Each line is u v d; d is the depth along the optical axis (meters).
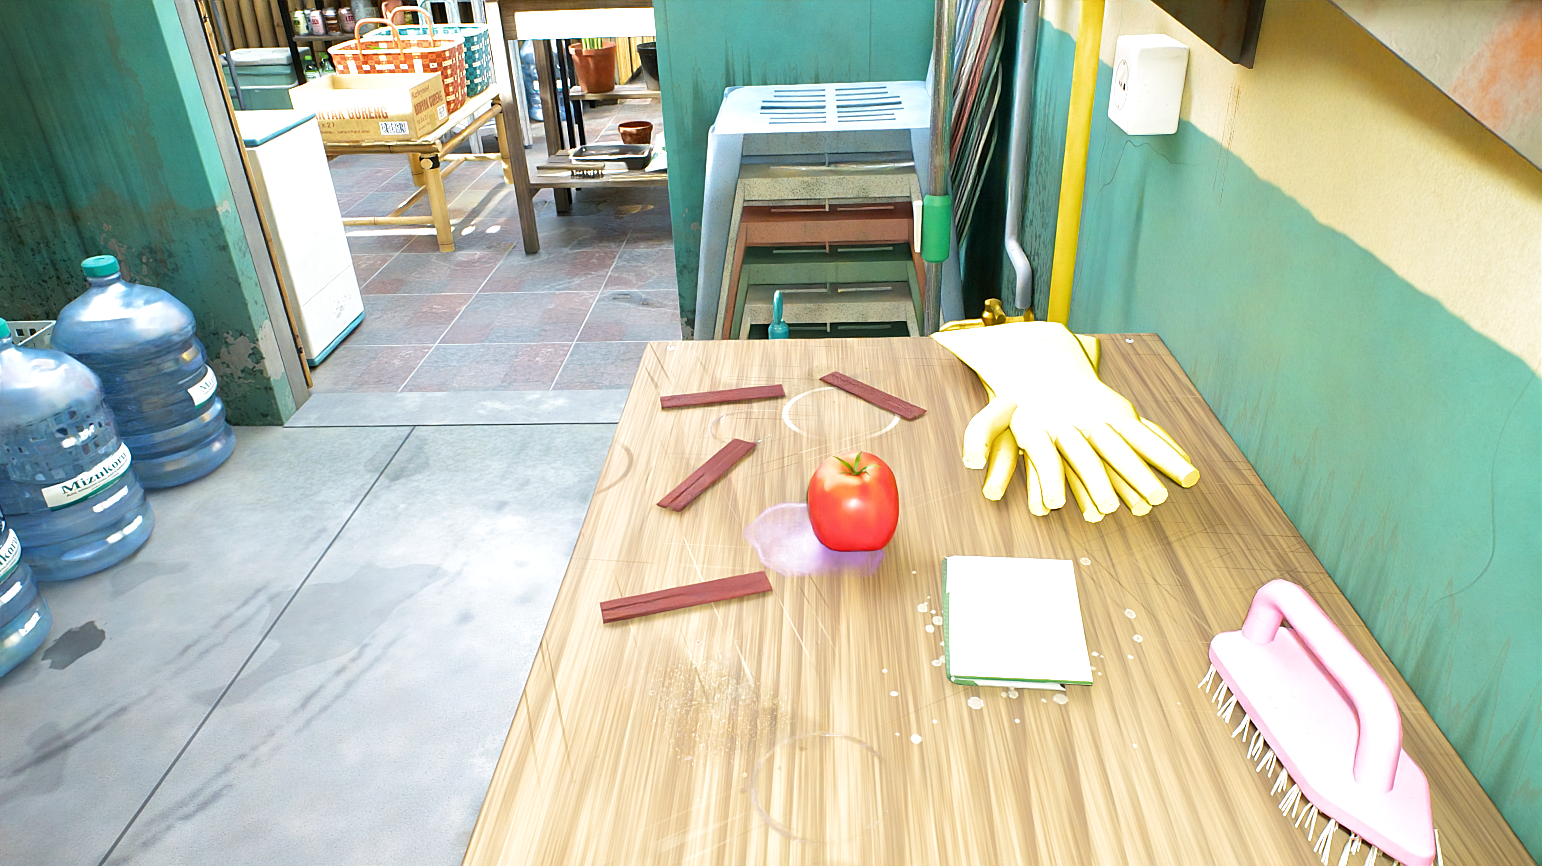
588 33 3.279
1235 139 0.747
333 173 4.689
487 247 3.704
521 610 1.885
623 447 0.772
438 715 1.659
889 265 1.753
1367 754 0.427
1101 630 0.574
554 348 2.907
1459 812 0.460
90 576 2.027
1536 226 0.435
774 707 0.530
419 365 2.838
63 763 1.601
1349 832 0.453
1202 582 0.608
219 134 2.299
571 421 2.512
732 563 0.640
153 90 2.166
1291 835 0.452
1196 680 0.537
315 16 5.233
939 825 0.463
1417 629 0.525
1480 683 0.475
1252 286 0.719
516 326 3.056
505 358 2.859
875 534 0.618
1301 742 0.454
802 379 0.862
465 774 1.549
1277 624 0.503
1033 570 0.607
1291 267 0.659
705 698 0.538
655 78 4.120
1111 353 0.885
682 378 0.872
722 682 0.548
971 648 0.550
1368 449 0.569
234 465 2.389
